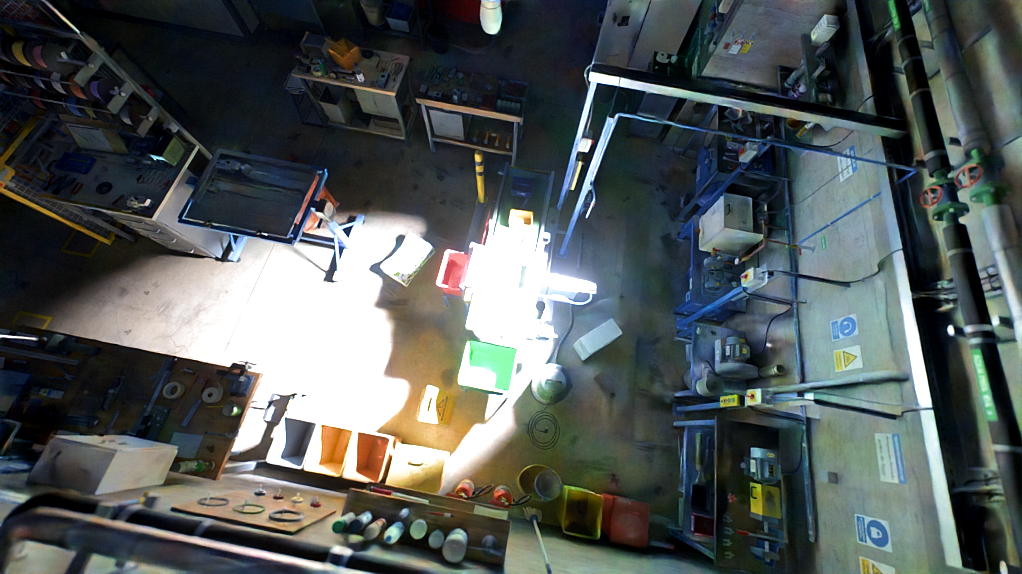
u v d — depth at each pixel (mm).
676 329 4065
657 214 4551
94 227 3869
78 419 2600
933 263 2136
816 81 3117
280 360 3728
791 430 2933
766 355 3390
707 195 4249
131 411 2683
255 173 3399
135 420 2664
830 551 2417
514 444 3583
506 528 2166
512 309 3203
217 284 3956
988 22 2091
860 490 2300
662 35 4549
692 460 3415
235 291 3941
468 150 4720
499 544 2137
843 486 2415
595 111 5052
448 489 3423
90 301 3823
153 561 1094
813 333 2903
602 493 3472
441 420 3426
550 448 3589
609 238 4402
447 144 4734
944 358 1975
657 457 3613
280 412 3563
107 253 4005
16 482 1896
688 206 4300
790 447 2910
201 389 2758
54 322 3733
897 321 2276
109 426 2580
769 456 2748
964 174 1879
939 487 1786
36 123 3400
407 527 2140
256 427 3510
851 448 2411
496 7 2235
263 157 3393
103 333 3723
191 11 4819
